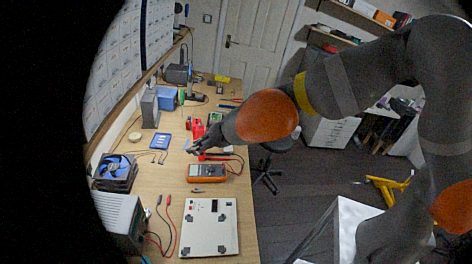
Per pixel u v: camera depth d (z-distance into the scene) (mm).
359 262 605
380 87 336
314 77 357
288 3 1880
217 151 854
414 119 2708
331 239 1587
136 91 498
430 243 574
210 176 696
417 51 292
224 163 811
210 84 1348
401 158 3235
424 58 280
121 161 564
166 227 525
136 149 704
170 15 702
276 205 1699
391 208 614
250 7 1818
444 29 243
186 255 474
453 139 341
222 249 522
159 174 659
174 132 856
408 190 577
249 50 2087
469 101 265
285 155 2303
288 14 1948
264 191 1781
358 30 2242
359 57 330
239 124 431
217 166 744
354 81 324
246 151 916
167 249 472
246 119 416
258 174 1925
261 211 1603
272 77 2361
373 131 3039
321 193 1991
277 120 394
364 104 349
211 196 666
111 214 370
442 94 281
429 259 1661
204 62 2034
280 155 2273
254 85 2371
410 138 2953
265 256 1310
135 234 403
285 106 393
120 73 402
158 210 556
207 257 502
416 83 356
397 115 2557
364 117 3138
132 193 562
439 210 422
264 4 1830
